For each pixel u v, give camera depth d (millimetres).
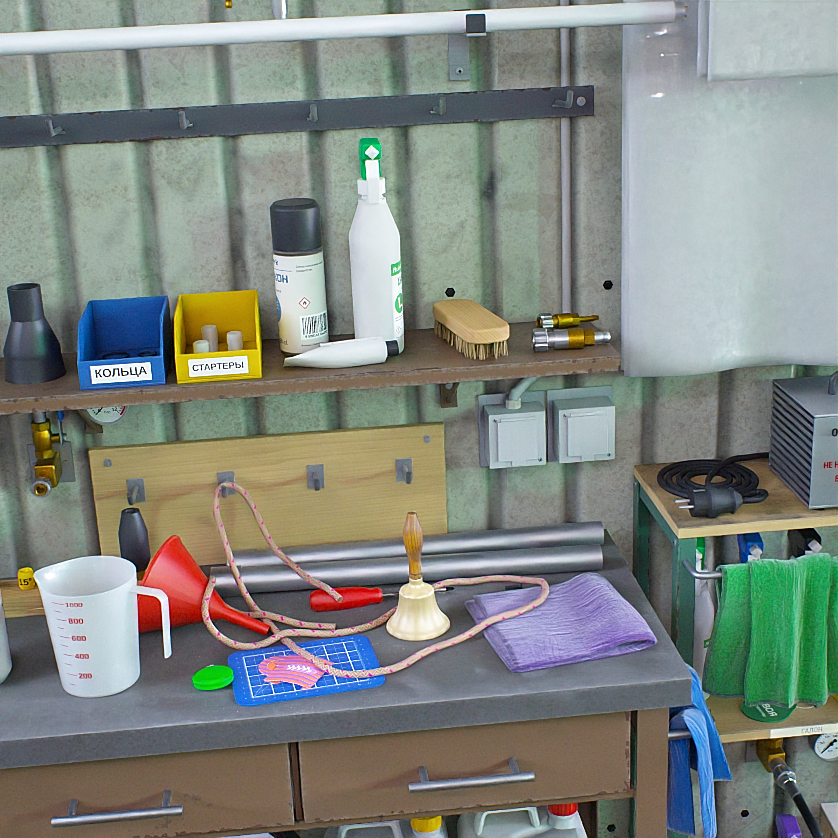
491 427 1946
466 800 1697
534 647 1706
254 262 1887
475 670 1687
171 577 1762
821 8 1647
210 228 1865
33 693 1677
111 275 1872
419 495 2003
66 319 1893
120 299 1856
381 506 2002
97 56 1779
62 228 1856
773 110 1799
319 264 1799
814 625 1797
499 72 1838
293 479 1974
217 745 1612
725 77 1662
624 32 1771
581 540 1995
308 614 1846
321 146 1856
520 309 1947
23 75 1777
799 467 1863
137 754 1605
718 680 1842
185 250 1871
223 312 1876
